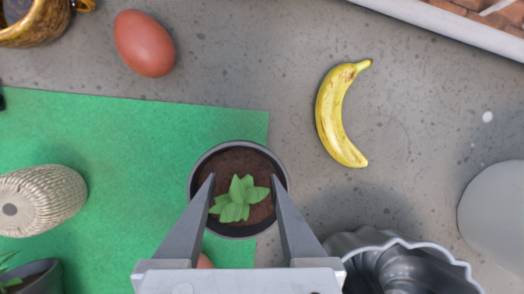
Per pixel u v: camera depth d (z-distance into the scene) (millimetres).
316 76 313
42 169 259
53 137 294
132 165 308
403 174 348
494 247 314
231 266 345
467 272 272
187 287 92
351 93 321
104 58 287
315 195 341
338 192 343
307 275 100
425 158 346
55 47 280
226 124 310
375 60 316
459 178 357
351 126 328
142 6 281
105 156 304
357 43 310
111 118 296
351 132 330
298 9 297
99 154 302
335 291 94
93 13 278
